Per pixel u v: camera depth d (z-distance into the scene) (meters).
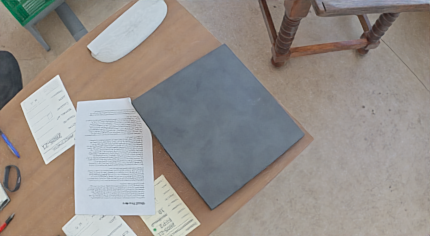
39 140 0.787
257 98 0.803
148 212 0.738
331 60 1.697
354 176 1.510
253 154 0.748
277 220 1.449
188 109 0.771
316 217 1.452
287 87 1.646
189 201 0.750
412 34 1.770
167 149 0.729
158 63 0.855
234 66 0.830
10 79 1.147
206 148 0.740
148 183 0.760
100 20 1.764
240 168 0.732
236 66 0.830
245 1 1.803
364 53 1.675
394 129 1.584
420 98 1.640
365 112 1.611
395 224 1.432
